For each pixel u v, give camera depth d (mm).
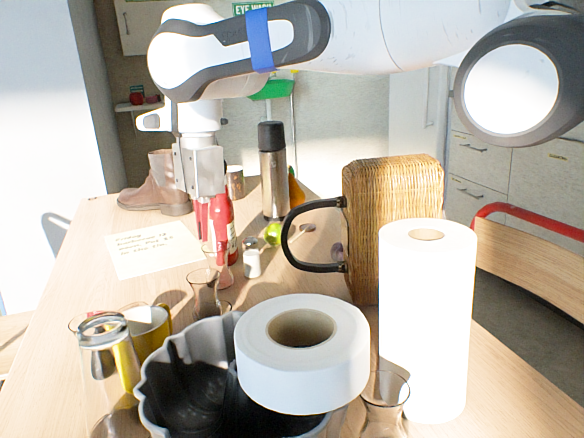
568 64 358
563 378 1744
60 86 1653
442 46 468
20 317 1511
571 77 359
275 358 506
